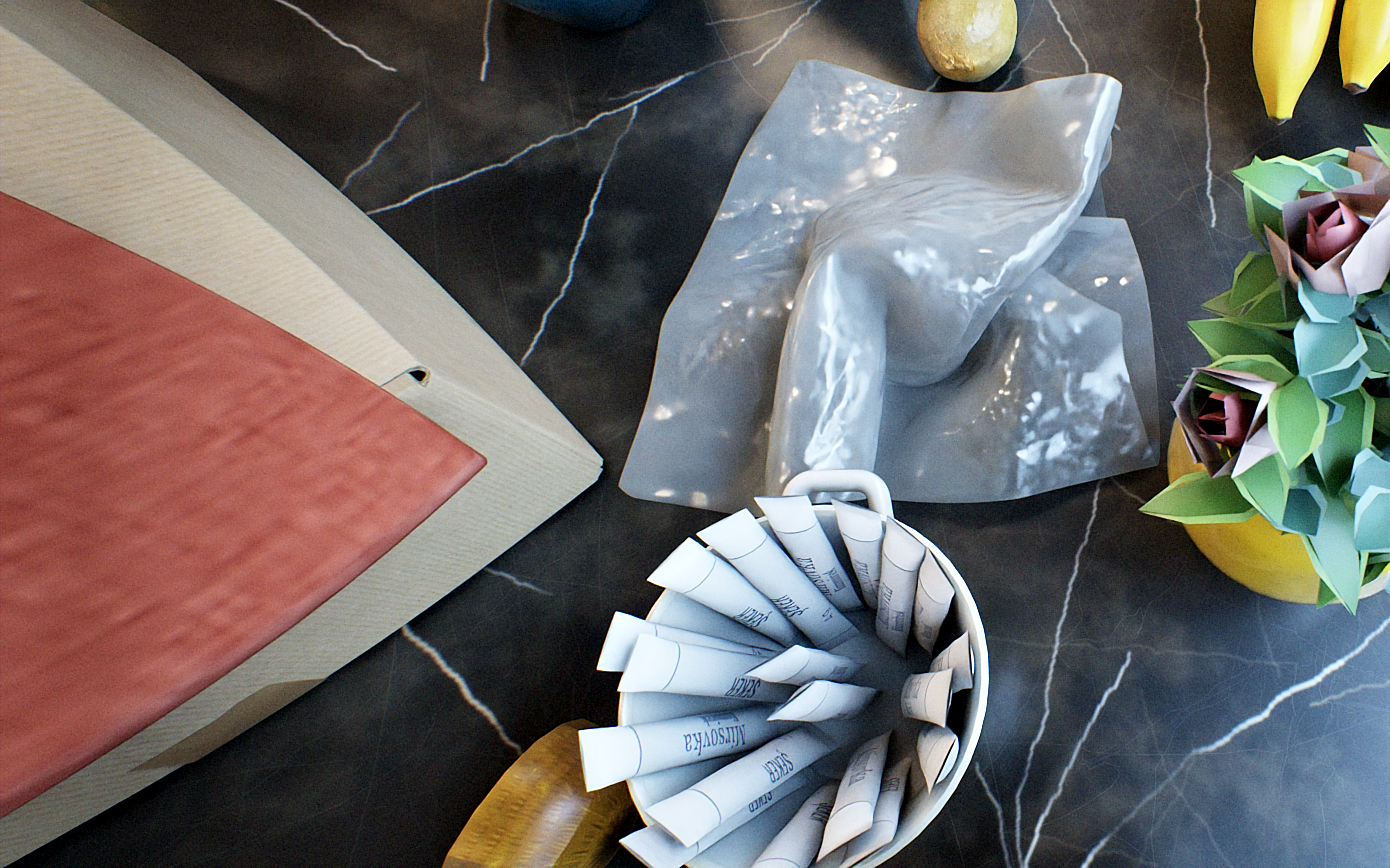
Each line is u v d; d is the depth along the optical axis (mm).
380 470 263
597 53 452
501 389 336
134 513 259
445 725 350
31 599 252
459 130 437
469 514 337
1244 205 417
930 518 371
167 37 448
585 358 398
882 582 302
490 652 358
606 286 410
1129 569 362
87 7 419
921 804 275
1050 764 339
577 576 366
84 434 267
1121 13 455
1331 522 225
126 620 250
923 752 274
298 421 268
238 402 270
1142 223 415
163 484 262
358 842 339
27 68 312
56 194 299
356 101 442
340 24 454
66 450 265
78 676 246
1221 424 212
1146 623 355
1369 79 382
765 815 301
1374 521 199
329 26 454
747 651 317
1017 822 332
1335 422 215
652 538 371
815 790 322
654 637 268
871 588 319
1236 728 341
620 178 428
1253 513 214
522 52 452
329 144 434
